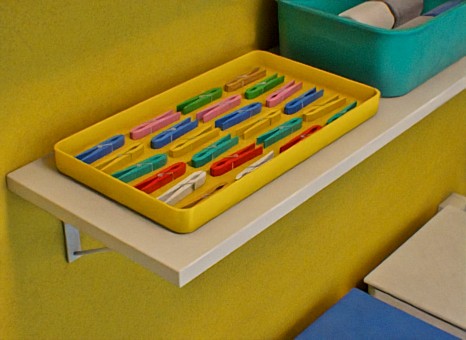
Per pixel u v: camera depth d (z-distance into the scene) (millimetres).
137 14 986
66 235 1015
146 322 1222
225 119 1005
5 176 913
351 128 1002
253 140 976
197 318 1328
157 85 1059
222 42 1132
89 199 871
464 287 1680
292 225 1465
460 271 1725
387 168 1695
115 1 951
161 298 1231
